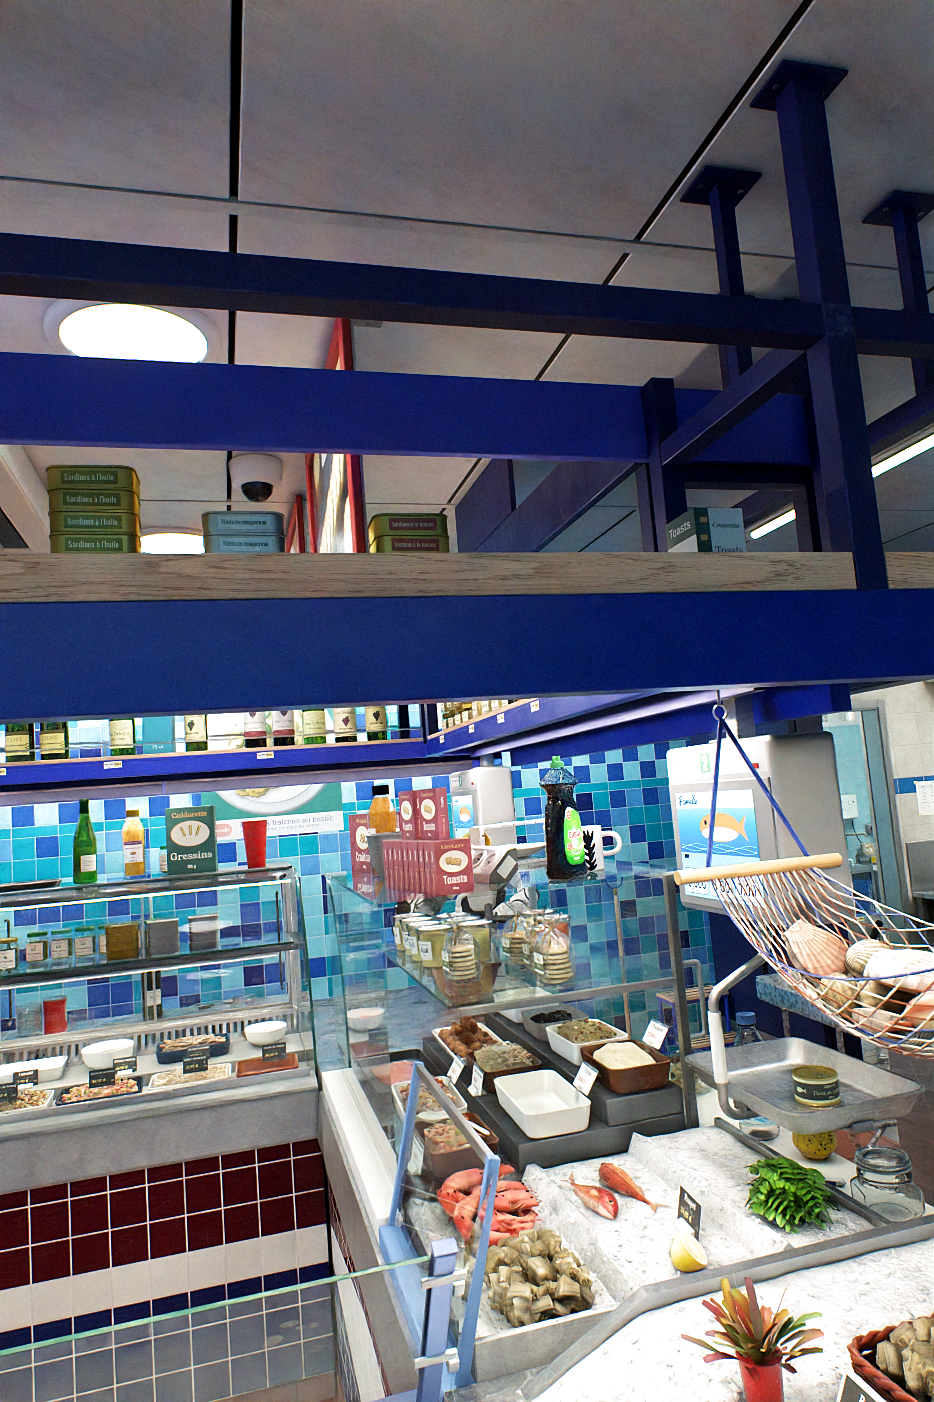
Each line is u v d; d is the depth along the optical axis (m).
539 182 1.216
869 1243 1.276
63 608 0.767
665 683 0.911
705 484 1.513
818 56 1.039
